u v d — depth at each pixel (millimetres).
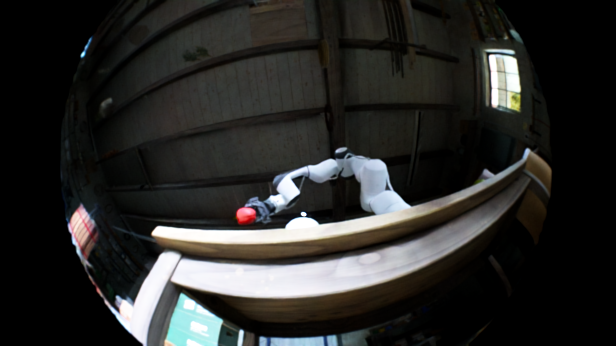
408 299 459
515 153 881
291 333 411
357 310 435
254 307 372
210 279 204
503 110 1014
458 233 215
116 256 1823
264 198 2528
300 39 1700
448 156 2242
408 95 2011
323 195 2562
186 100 1864
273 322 462
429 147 2349
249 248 243
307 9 1531
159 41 1425
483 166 1545
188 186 2181
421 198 2538
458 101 1899
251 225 2514
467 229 213
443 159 2464
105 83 1320
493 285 706
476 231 197
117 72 1382
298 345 1686
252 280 211
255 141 2167
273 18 1577
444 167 2497
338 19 1597
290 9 1538
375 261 223
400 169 2470
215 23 1494
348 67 1856
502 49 607
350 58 1810
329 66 1500
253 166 2306
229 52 1687
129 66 1442
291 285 202
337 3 1497
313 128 2146
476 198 250
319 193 2543
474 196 245
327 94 1723
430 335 1004
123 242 2119
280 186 840
